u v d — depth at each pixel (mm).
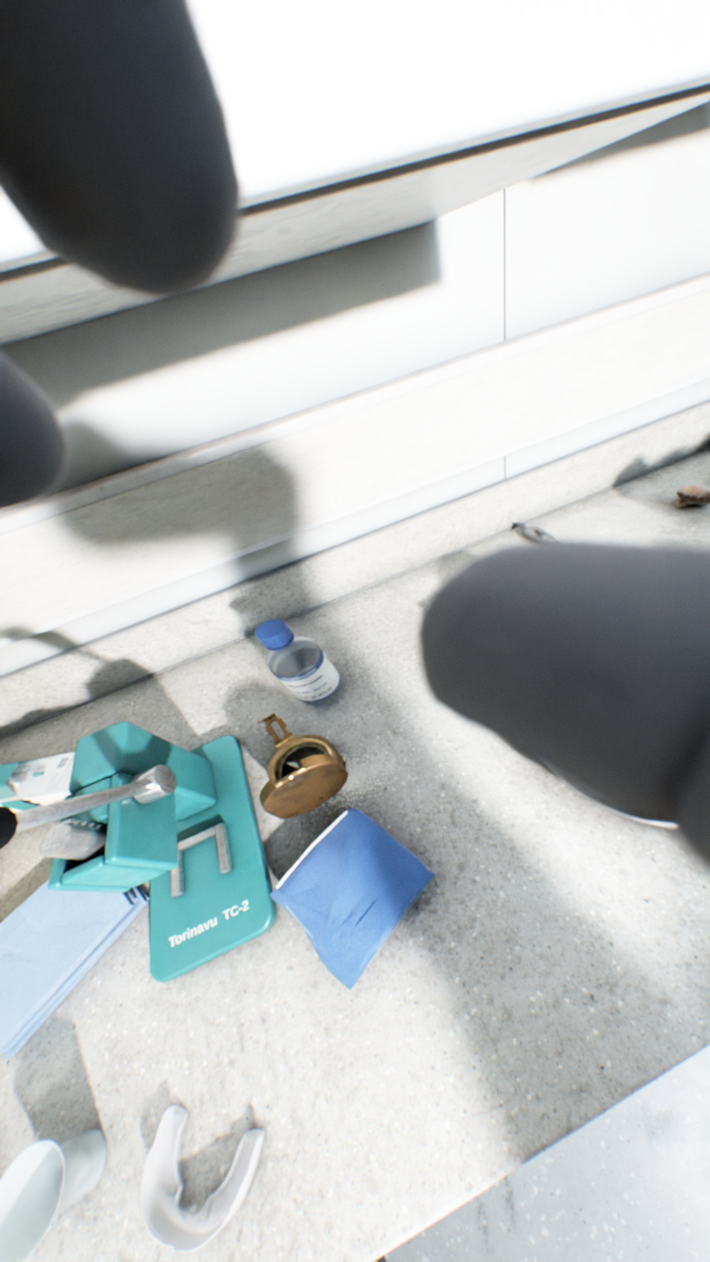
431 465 479
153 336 327
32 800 386
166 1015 283
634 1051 224
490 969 263
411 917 293
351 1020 259
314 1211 209
